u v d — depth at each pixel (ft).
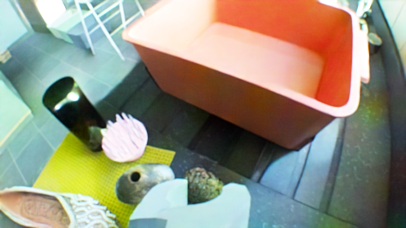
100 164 1.114
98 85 6.216
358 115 1.081
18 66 8.417
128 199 0.799
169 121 1.262
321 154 0.978
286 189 0.902
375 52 1.311
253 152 1.055
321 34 1.240
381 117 1.037
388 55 1.252
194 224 0.366
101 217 0.821
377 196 0.762
